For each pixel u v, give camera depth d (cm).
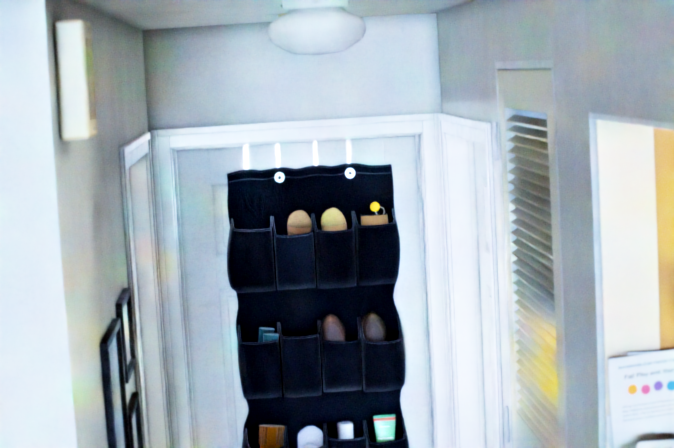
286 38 289.2
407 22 464.6
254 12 383.4
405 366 484.5
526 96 323.4
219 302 479.4
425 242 475.7
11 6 231.5
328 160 476.1
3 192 234.5
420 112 467.8
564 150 287.4
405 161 477.6
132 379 352.1
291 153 475.2
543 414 331.5
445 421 477.5
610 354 268.0
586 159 268.6
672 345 269.4
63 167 246.5
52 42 240.0
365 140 476.2
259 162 474.9
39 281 236.3
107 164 323.9
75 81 242.2
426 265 476.8
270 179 474.5
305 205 476.1
